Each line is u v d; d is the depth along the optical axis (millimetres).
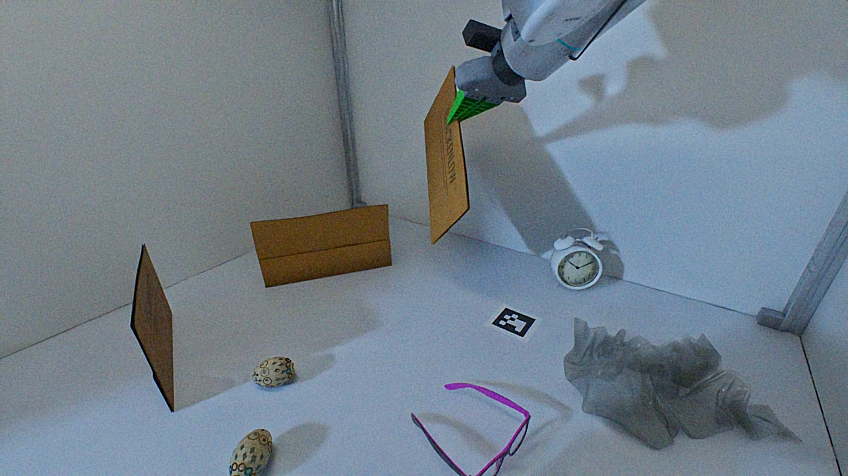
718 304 745
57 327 730
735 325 693
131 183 770
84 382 617
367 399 567
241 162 952
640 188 754
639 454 475
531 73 502
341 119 1179
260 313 775
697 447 481
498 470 454
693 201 706
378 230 885
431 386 586
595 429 509
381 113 1105
